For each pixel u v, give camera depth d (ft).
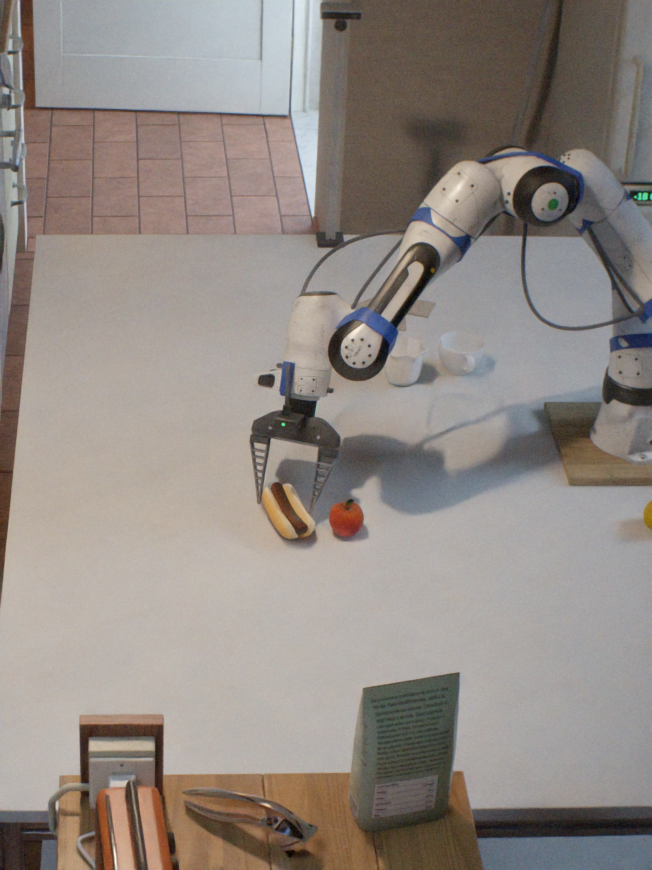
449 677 8.098
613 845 11.477
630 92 14.655
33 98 23.164
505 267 14.011
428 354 12.956
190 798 8.557
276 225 20.212
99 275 13.935
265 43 22.102
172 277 13.899
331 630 10.487
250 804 8.278
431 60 16.872
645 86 14.625
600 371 12.763
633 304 11.147
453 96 17.060
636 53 14.475
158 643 10.411
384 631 10.474
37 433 12.172
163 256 14.175
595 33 15.240
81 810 8.500
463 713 9.900
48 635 10.477
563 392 12.539
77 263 14.095
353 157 17.399
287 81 22.333
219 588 10.812
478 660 10.256
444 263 10.718
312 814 8.461
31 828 9.494
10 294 18.045
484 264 14.050
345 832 8.364
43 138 22.153
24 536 11.246
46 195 20.888
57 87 22.678
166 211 20.509
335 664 10.245
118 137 22.156
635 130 14.665
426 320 13.348
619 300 11.490
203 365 12.853
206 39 22.179
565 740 9.712
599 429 11.863
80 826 8.417
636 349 11.436
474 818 9.349
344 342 10.689
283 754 9.661
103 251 14.251
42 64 22.535
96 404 12.454
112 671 10.218
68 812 8.491
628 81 14.604
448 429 12.170
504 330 13.228
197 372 12.778
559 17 16.630
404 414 12.322
